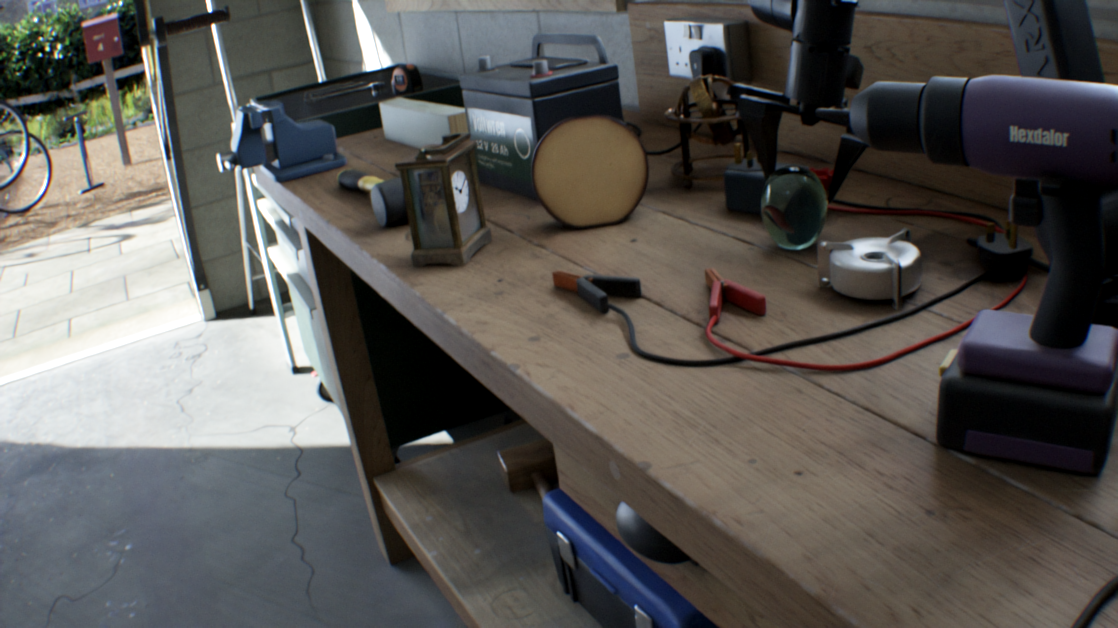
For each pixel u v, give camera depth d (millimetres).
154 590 1947
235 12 3352
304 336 2619
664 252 956
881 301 778
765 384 671
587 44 1188
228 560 2050
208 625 1823
